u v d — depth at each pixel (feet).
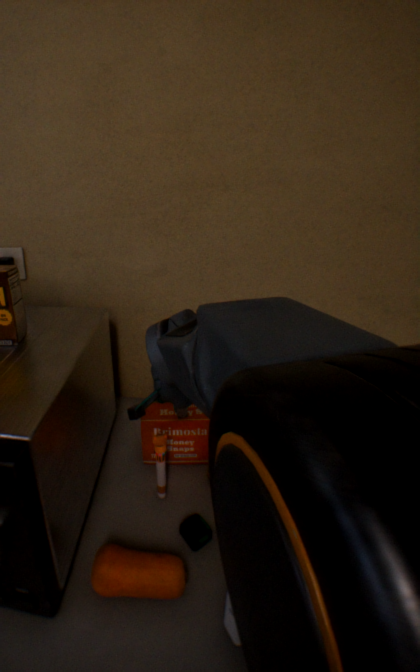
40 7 1.995
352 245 2.028
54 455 1.209
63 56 2.046
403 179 1.886
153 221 2.207
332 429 0.168
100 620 1.142
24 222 2.365
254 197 2.062
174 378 0.935
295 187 2.006
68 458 1.353
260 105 1.928
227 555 0.261
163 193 2.151
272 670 0.169
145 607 1.182
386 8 1.688
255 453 0.217
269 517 0.182
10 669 0.986
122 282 2.350
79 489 1.476
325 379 0.217
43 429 1.124
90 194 2.234
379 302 2.082
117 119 2.087
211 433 0.335
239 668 0.968
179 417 1.668
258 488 0.200
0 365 1.477
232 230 2.134
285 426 0.185
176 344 0.666
